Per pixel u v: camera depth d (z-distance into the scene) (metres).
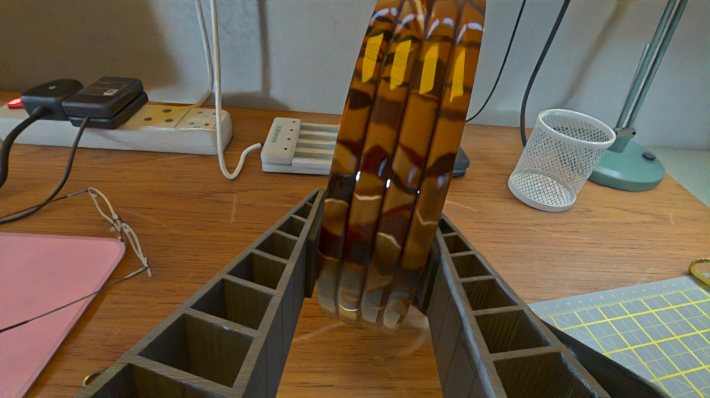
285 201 0.378
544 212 0.406
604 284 0.328
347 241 0.082
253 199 0.376
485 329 0.061
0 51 0.491
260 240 0.074
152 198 0.362
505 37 0.498
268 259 0.068
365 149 0.077
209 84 0.480
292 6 0.463
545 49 0.462
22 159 0.392
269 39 0.490
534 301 0.305
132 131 0.404
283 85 0.536
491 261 0.337
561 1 0.469
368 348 0.257
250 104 0.556
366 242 0.081
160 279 0.287
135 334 0.249
